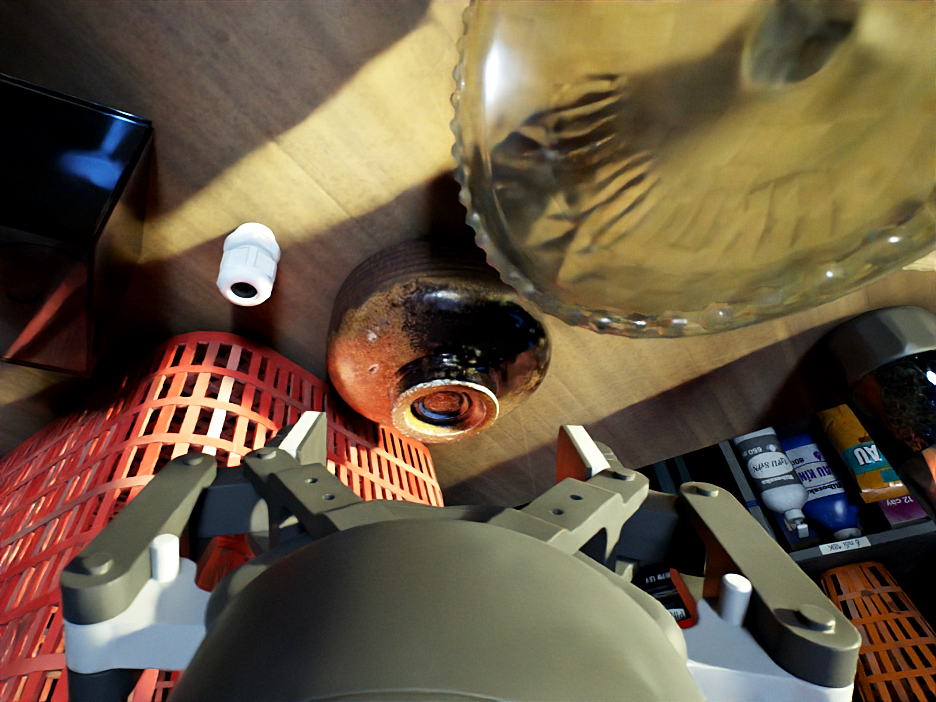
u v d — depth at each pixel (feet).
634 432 1.420
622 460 1.525
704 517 0.425
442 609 0.188
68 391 1.222
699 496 0.459
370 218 0.909
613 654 0.188
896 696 3.447
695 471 5.172
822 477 4.058
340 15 0.685
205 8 0.674
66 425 1.187
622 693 0.171
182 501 0.426
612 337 1.146
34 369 1.163
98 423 1.029
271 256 0.890
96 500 0.812
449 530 0.237
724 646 0.328
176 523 0.413
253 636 0.201
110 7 0.670
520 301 0.880
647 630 0.223
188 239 0.928
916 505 3.723
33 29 0.685
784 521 4.335
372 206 0.892
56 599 0.690
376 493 1.127
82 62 0.715
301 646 0.182
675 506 0.476
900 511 3.752
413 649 0.171
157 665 0.336
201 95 0.752
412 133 0.802
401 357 0.889
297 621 0.196
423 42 0.711
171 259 0.959
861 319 1.086
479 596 0.196
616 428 1.404
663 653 0.215
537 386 0.996
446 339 0.866
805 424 4.194
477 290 0.851
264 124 0.785
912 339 1.019
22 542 0.896
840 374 1.100
